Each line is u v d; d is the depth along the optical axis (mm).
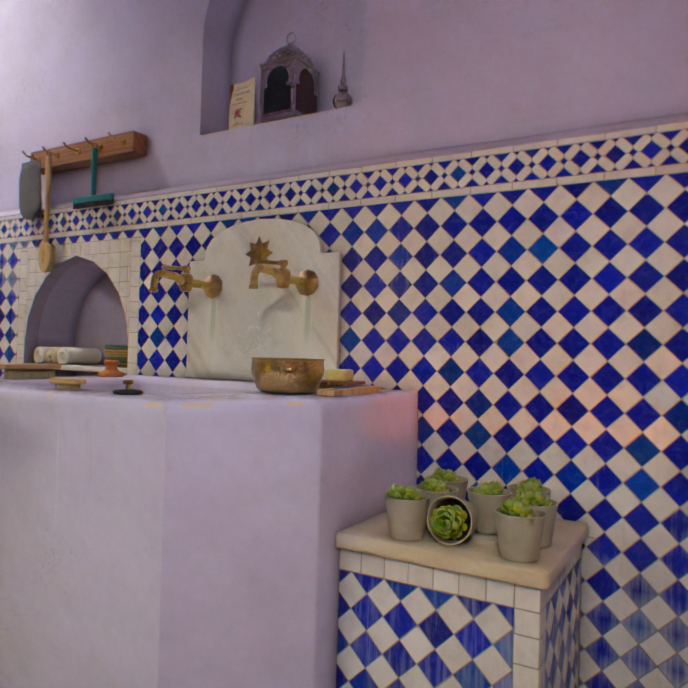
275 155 1921
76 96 2393
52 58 2472
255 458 1148
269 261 1681
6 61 2623
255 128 1962
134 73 2239
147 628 1073
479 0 1615
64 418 1195
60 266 2347
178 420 1075
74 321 2588
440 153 1598
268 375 1329
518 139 1542
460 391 1551
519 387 1480
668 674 1310
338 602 1280
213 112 2130
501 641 1114
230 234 1907
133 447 1102
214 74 2131
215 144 2041
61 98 2437
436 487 1309
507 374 1495
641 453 1348
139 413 1096
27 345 2428
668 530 1318
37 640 1216
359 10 1958
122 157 2217
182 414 1080
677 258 1325
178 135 2124
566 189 1441
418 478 1599
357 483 1344
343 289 1725
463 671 1145
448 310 1573
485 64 1602
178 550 1076
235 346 1884
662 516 1325
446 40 1656
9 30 2619
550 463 1441
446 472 1431
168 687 1066
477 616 1137
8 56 2617
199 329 1957
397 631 1212
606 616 1373
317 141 1847
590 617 1388
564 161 1445
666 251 1336
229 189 1936
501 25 1584
